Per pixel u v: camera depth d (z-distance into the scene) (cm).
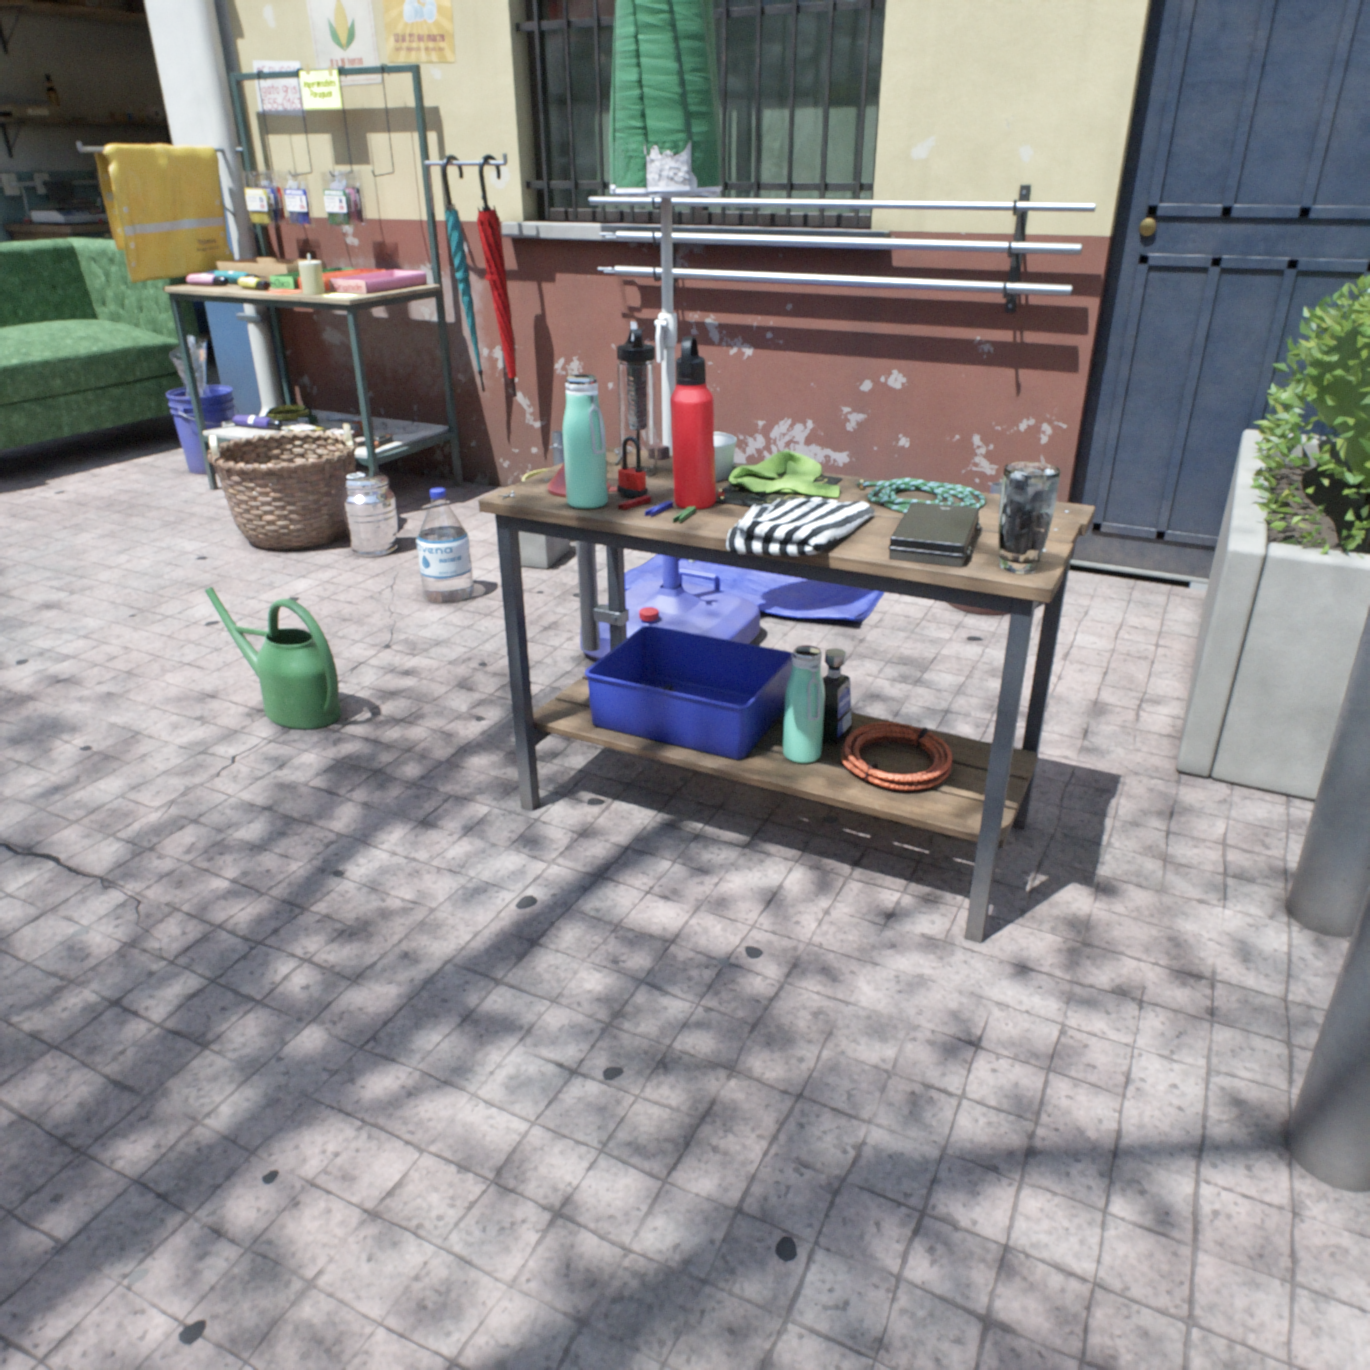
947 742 205.1
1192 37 279.2
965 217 314.1
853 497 189.4
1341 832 174.4
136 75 660.9
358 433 412.5
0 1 557.3
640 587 298.6
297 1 385.5
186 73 420.7
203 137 429.7
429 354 422.3
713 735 198.9
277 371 456.6
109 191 382.0
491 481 434.0
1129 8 276.4
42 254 491.4
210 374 662.3
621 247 367.1
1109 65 283.2
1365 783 169.4
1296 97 274.5
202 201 408.9
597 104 352.9
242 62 406.7
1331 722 211.3
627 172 231.1
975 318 324.2
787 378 359.0
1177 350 310.1
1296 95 274.4
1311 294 290.0
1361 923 127.9
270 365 452.5
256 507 351.6
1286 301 292.6
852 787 190.7
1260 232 289.6
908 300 331.0
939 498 185.8
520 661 202.9
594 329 384.6
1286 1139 144.2
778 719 213.8
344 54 385.4
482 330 406.5
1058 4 282.9
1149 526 333.2
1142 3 274.7
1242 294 297.3
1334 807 174.2
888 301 333.8
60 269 498.7
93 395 460.2
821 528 162.2
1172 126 288.3
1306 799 220.1
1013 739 164.1
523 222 376.8
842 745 204.3
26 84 604.6
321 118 400.8
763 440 372.2
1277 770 219.9
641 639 225.6
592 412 177.0
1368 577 198.1
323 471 352.5
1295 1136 141.5
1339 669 206.7
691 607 282.9
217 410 442.9
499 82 362.9
